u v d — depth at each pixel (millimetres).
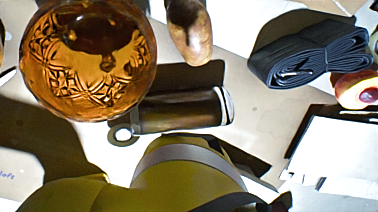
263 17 308
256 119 371
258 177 421
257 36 318
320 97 357
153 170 117
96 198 90
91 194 90
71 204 85
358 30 264
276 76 288
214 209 83
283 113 367
